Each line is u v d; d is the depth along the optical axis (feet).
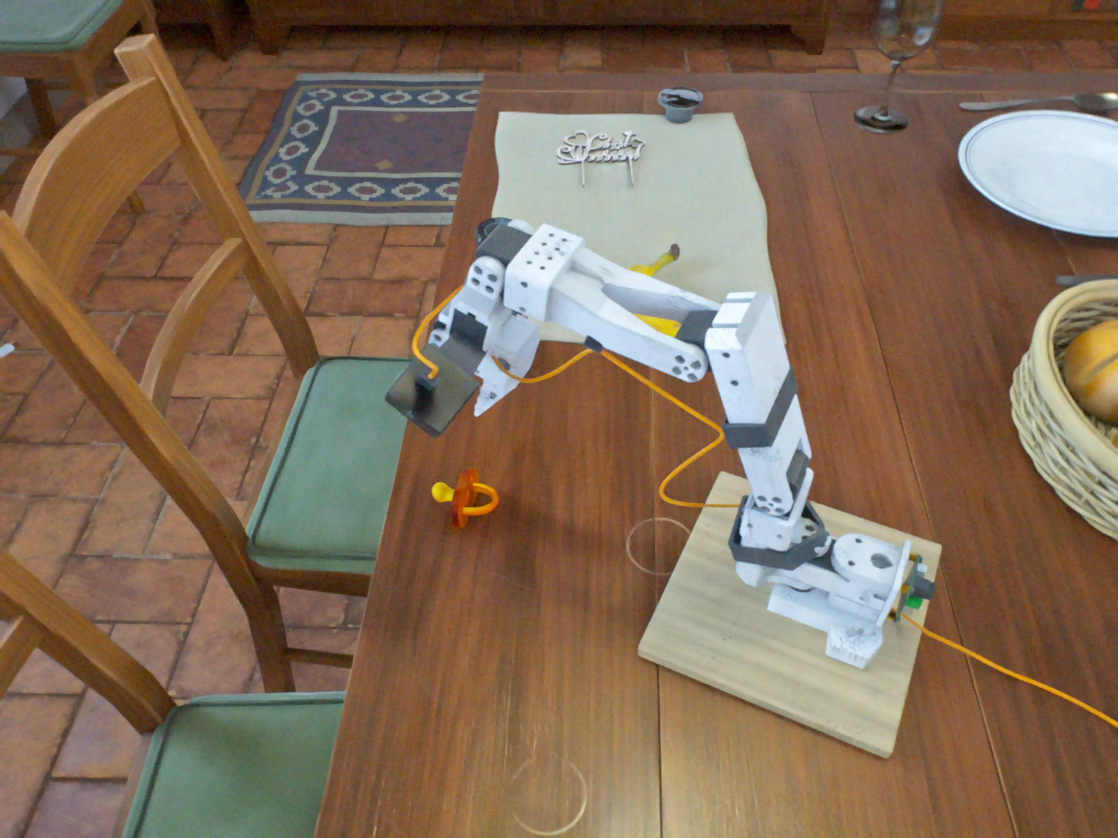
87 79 6.924
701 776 1.957
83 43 6.916
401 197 7.885
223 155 8.455
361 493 3.816
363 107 8.958
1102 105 3.802
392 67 9.559
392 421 4.089
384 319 6.830
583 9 9.297
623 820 1.899
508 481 2.519
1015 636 2.167
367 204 7.823
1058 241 3.208
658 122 3.787
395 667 2.145
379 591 2.288
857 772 1.956
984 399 2.693
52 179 2.826
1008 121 3.618
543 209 3.387
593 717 2.052
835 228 3.281
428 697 2.093
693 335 1.712
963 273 3.093
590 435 2.629
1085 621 2.190
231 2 9.759
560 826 1.893
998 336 2.877
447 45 9.879
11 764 4.577
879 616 2.003
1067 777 1.940
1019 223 3.279
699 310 1.784
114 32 7.288
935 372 2.774
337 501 3.790
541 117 3.835
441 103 8.981
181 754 3.081
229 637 5.039
